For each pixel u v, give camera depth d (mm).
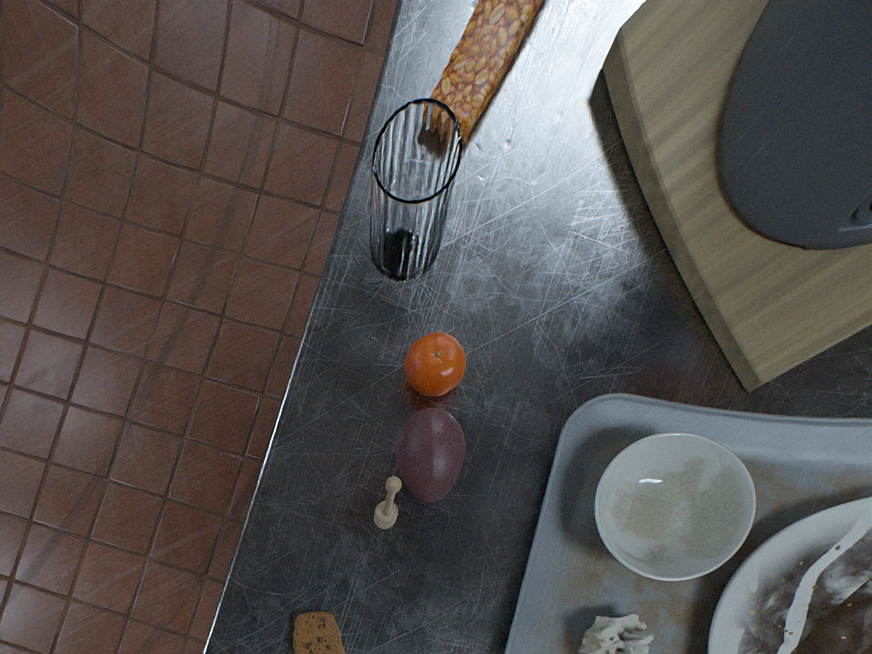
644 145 512
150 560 1482
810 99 467
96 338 1502
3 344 1520
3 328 1520
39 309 1513
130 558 1484
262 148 1475
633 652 482
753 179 489
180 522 1476
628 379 523
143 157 1497
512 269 533
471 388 534
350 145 1459
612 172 528
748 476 467
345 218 546
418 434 481
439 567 533
